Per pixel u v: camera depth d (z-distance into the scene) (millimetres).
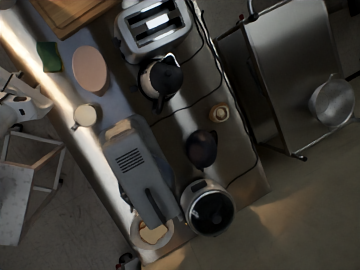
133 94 1011
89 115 924
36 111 679
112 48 960
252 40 1144
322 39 1229
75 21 878
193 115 1087
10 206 1056
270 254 919
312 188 1145
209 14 1915
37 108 723
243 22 1112
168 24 871
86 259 2046
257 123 1607
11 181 1038
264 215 1127
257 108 1588
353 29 2241
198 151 1009
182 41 954
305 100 1270
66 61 931
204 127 1109
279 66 1201
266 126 1627
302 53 1217
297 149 1314
